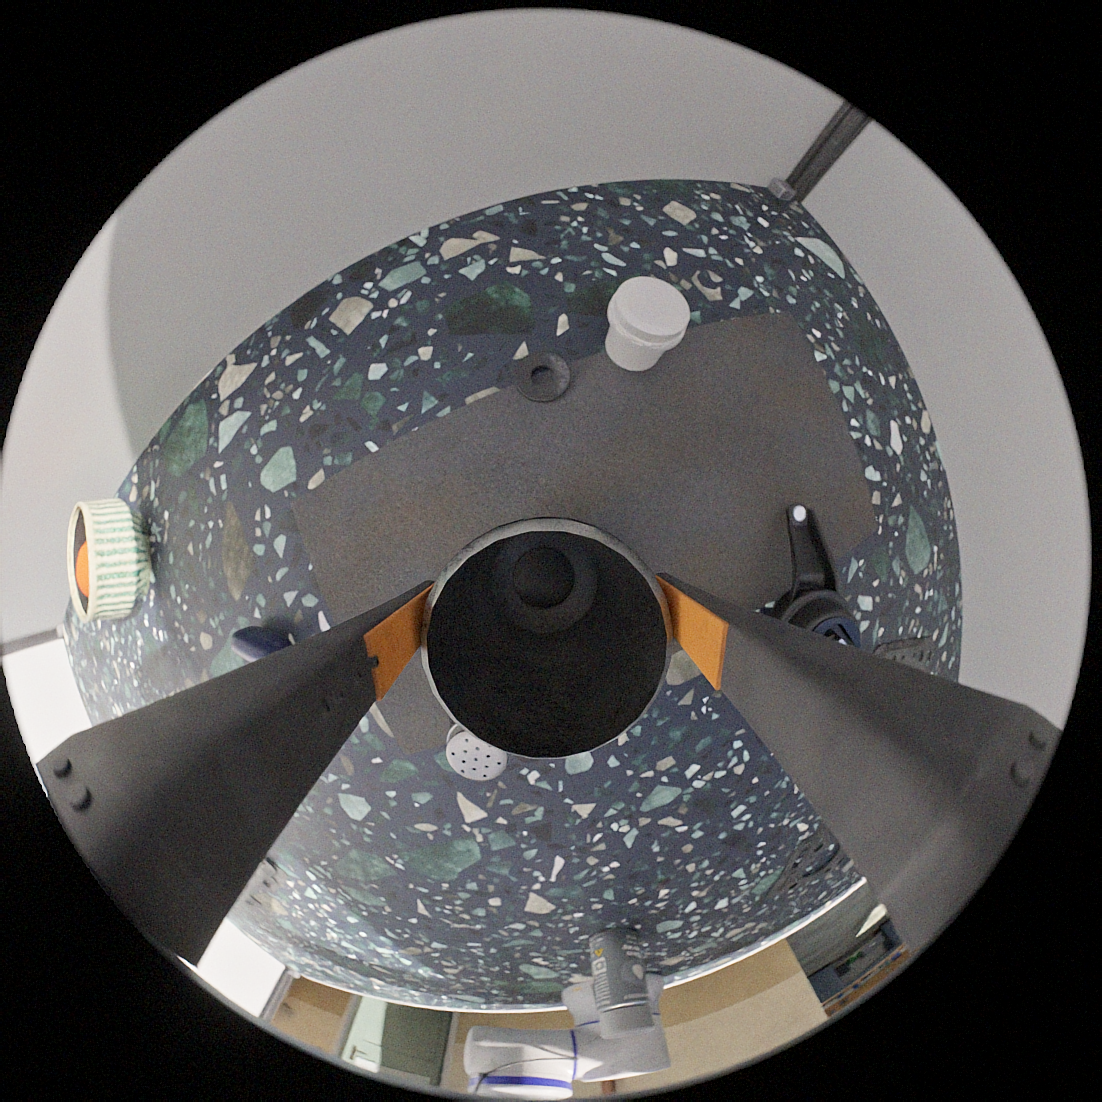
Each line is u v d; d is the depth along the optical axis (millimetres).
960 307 124
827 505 288
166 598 298
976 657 262
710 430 285
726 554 291
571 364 282
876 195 123
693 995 832
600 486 288
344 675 58
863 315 274
